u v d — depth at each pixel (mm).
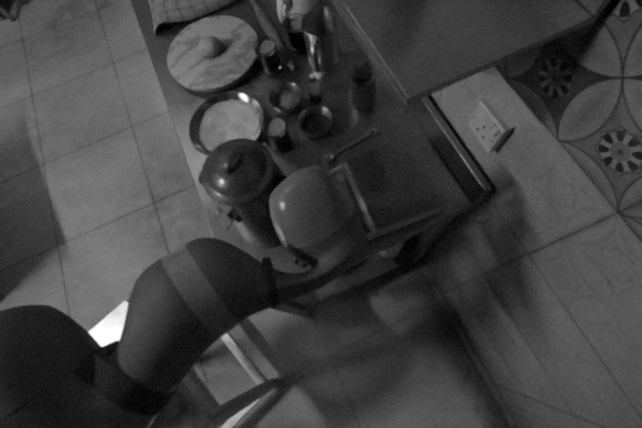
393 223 814
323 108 969
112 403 361
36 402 336
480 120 703
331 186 465
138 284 411
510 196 773
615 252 563
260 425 1541
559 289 753
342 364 1595
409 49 413
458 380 1532
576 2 414
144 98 2218
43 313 387
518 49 399
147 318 385
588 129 510
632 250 531
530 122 614
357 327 1642
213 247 428
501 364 1317
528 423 1323
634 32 397
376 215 823
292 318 1682
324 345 1629
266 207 708
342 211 472
